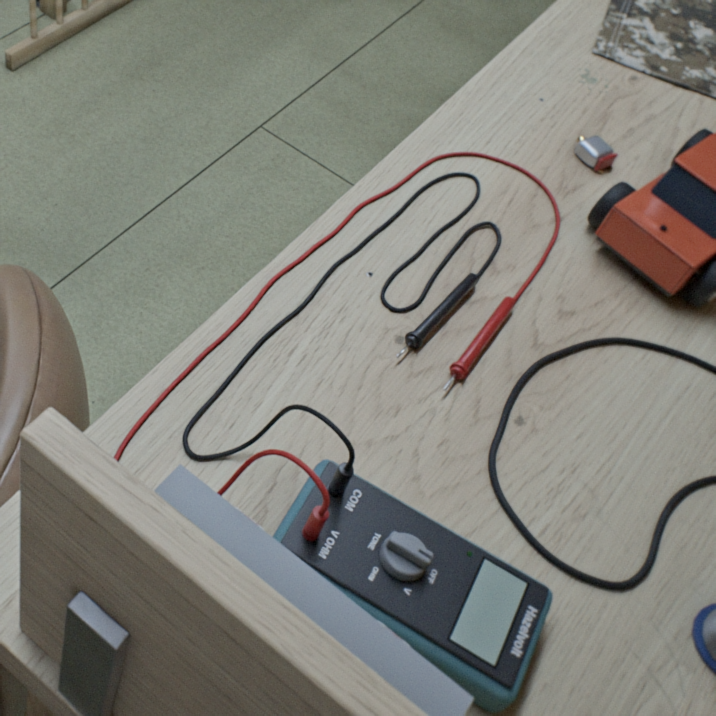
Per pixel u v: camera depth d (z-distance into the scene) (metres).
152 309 1.852
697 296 0.749
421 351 0.708
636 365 0.726
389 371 0.693
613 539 0.632
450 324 0.727
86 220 1.971
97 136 2.127
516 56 0.949
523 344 0.724
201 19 2.435
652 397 0.709
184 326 1.836
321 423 0.659
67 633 0.460
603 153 0.850
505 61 0.942
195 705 0.432
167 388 0.657
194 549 0.365
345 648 0.349
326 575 0.558
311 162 2.161
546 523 0.633
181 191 2.055
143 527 0.368
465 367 0.687
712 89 0.947
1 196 1.982
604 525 0.638
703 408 0.708
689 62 0.971
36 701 0.696
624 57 0.963
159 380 0.664
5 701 0.968
